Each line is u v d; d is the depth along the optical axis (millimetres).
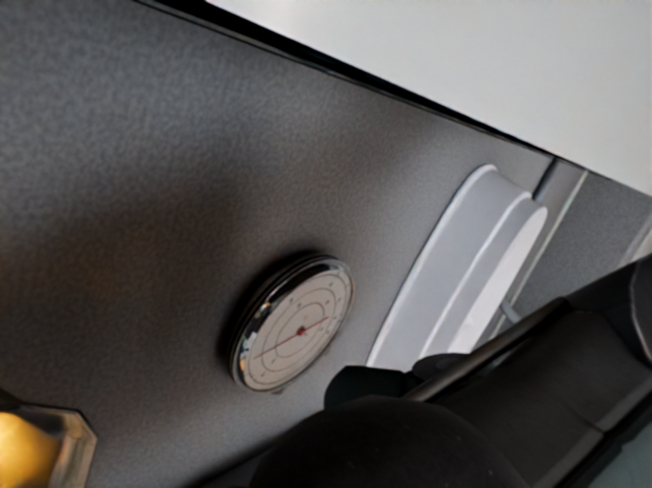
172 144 119
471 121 104
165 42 106
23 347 119
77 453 95
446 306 236
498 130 122
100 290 126
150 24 102
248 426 212
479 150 231
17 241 105
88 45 96
